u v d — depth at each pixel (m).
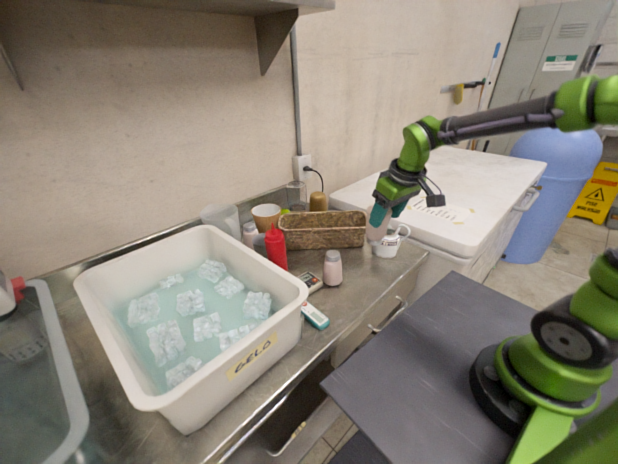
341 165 1.456
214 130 0.901
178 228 0.911
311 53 1.048
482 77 2.372
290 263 0.876
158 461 0.446
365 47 1.238
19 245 0.672
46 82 0.598
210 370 0.409
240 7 0.698
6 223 0.641
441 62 1.773
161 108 0.770
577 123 0.293
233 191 1.045
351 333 0.703
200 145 0.888
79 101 0.647
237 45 0.847
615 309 0.318
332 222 1.000
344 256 0.900
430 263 1.058
